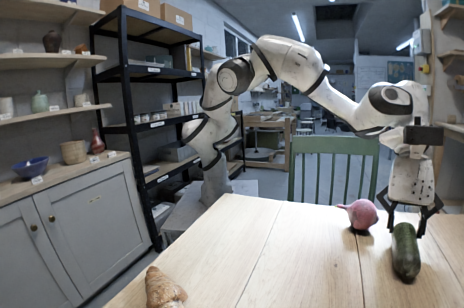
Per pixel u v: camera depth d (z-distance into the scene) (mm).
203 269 345
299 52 433
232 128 817
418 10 2160
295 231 439
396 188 350
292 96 9435
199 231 463
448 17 860
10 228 523
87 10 845
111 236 1019
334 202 1877
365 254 335
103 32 1170
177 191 1839
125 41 983
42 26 783
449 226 339
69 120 1053
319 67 449
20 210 568
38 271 607
